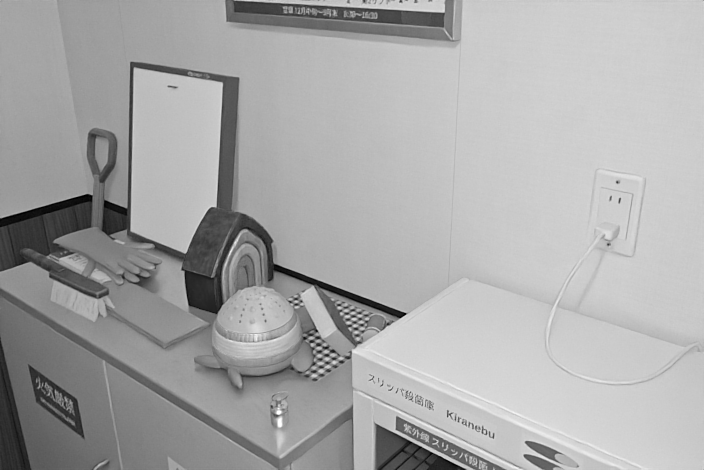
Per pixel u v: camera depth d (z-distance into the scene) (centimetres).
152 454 122.9
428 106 114.1
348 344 118.1
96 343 124.3
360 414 99.4
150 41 157.1
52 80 181.4
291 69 131.5
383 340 98.8
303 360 114.5
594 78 95.3
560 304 109.4
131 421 124.3
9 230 182.2
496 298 110.3
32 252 143.4
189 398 108.9
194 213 152.6
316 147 133.5
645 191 95.5
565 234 105.2
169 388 111.4
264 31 133.1
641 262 98.9
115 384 124.0
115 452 133.2
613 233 96.4
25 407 158.7
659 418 82.0
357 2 115.2
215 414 105.1
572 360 93.6
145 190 163.2
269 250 144.2
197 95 146.5
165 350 121.9
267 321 111.9
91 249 153.4
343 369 116.0
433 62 111.0
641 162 94.6
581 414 82.8
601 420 81.7
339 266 139.4
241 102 143.5
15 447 198.9
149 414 118.8
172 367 117.0
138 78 158.3
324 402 107.7
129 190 166.1
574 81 97.2
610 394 86.5
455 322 103.3
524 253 110.9
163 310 133.2
